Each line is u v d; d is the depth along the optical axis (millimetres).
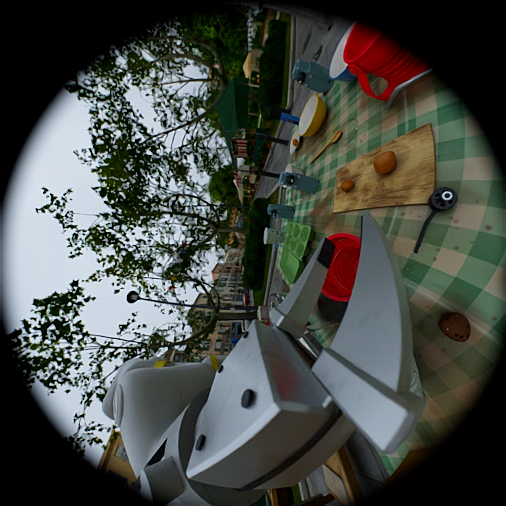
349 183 115
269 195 3215
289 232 367
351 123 76
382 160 53
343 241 114
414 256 52
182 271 4626
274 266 2910
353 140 90
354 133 82
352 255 128
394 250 75
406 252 61
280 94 1201
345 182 119
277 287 2562
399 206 62
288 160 1734
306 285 77
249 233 3165
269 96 1203
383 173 63
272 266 2913
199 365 106
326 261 83
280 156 2212
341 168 132
